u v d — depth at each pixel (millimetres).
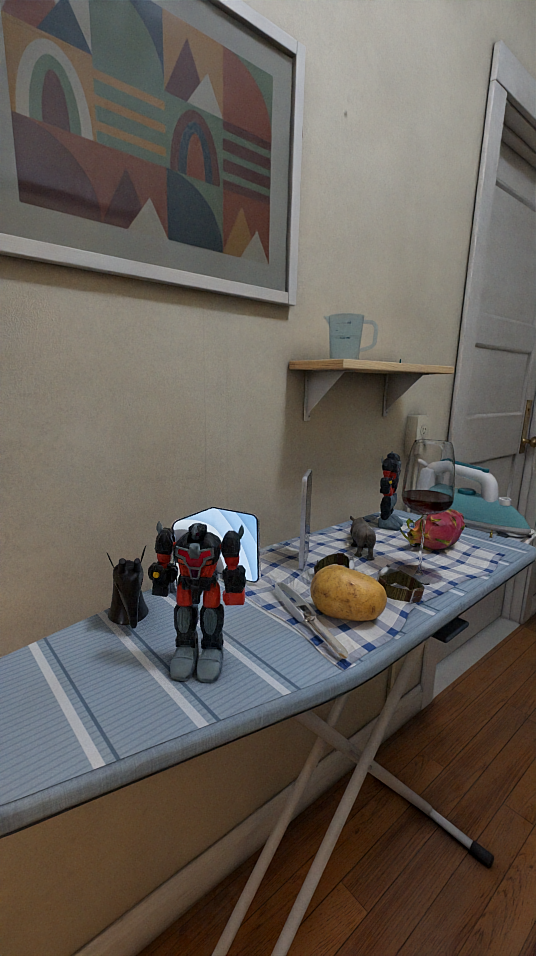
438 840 1162
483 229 1278
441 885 1059
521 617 2215
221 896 1027
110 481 715
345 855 1120
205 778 983
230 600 470
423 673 1589
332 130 877
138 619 582
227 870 1064
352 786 802
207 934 958
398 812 1235
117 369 689
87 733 397
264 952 930
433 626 600
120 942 887
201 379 789
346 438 1083
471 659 1920
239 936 955
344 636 555
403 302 1130
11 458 616
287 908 1007
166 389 748
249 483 907
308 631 562
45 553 670
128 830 870
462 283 1297
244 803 1087
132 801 864
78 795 352
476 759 1414
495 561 800
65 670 482
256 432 894
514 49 1243
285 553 820
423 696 1606
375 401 1131
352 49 872
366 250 1005
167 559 469
